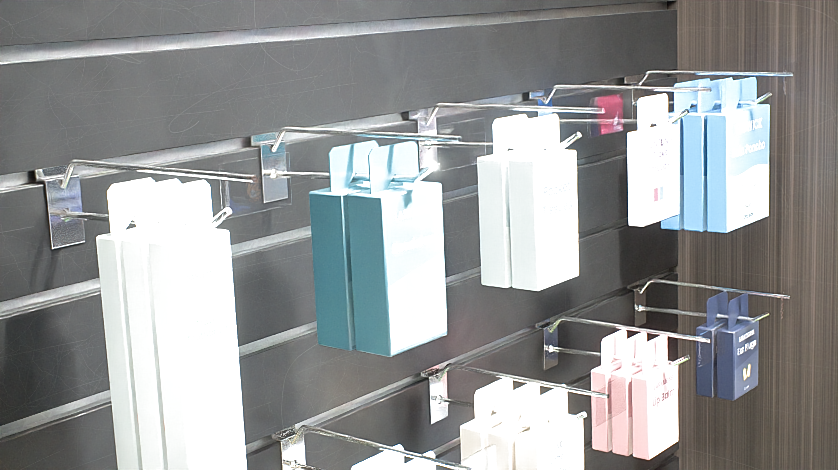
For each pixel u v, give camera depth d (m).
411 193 0.837
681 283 1.345
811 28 1.305
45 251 0.771
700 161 1.250
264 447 0.944
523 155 0.985
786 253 1.366
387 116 1.037
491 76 1.127
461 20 1.106
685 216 1.271
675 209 1.160
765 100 1.351
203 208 0.713
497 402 1.068
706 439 1.470
